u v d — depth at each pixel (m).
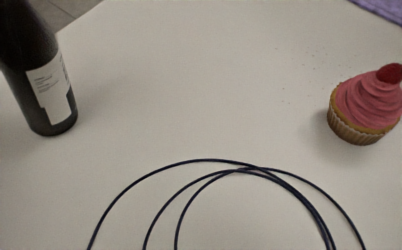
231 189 0.323
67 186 0.315
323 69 0.409
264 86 0.391
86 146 0.338
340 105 0.336
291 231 0.305
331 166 0.342
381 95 0.313
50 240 0.290
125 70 0.391
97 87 0.377
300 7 0.466
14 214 0.299
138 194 0.315
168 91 0.379
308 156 0.346
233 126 0.360
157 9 0.448
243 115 0.368
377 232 0.309
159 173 0.327
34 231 0.293
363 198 0.326
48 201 0.307
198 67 0.400
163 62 0.401
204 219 0.307
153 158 0.335
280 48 0.424
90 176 0.322
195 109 0.369
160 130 0.352
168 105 0.369
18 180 0.316
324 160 0.345
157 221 0.303
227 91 0.384
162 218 0.305
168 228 0.301
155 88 0.380
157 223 0.302
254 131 0.358
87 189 0.315
